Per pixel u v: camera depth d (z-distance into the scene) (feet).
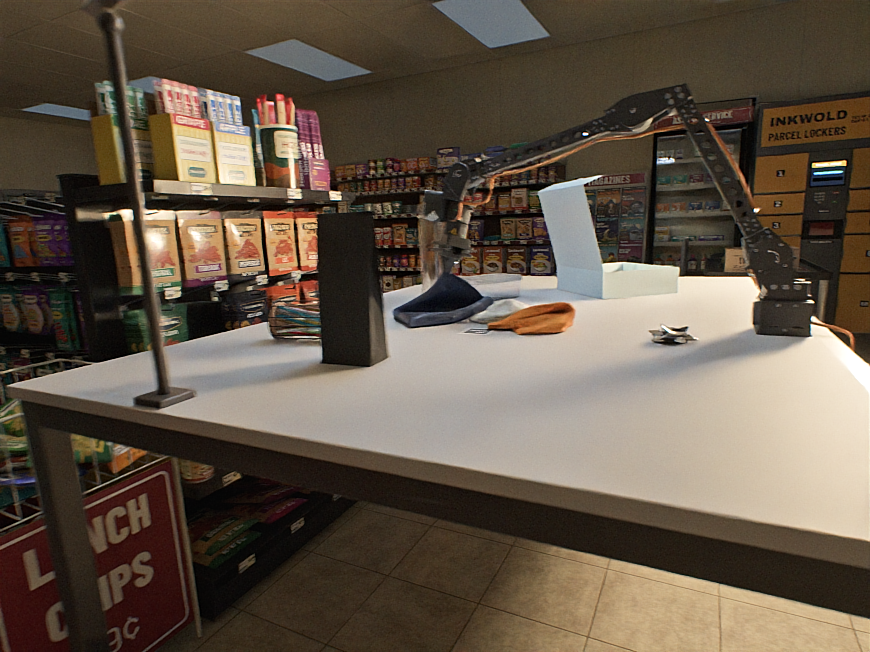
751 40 13.714
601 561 5.729
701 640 4.606
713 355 2.978
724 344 3.219
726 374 2.613
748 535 1.375
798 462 1.665
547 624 4.865
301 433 2.081
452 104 17.685
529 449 1.845
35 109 20.672
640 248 15.152
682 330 3.331
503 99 16.888
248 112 21.673
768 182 12.738
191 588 4.790
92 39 13.787
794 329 3.334
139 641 4.357
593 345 3.337
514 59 16.496
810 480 1.551
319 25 13.498
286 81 18.352
